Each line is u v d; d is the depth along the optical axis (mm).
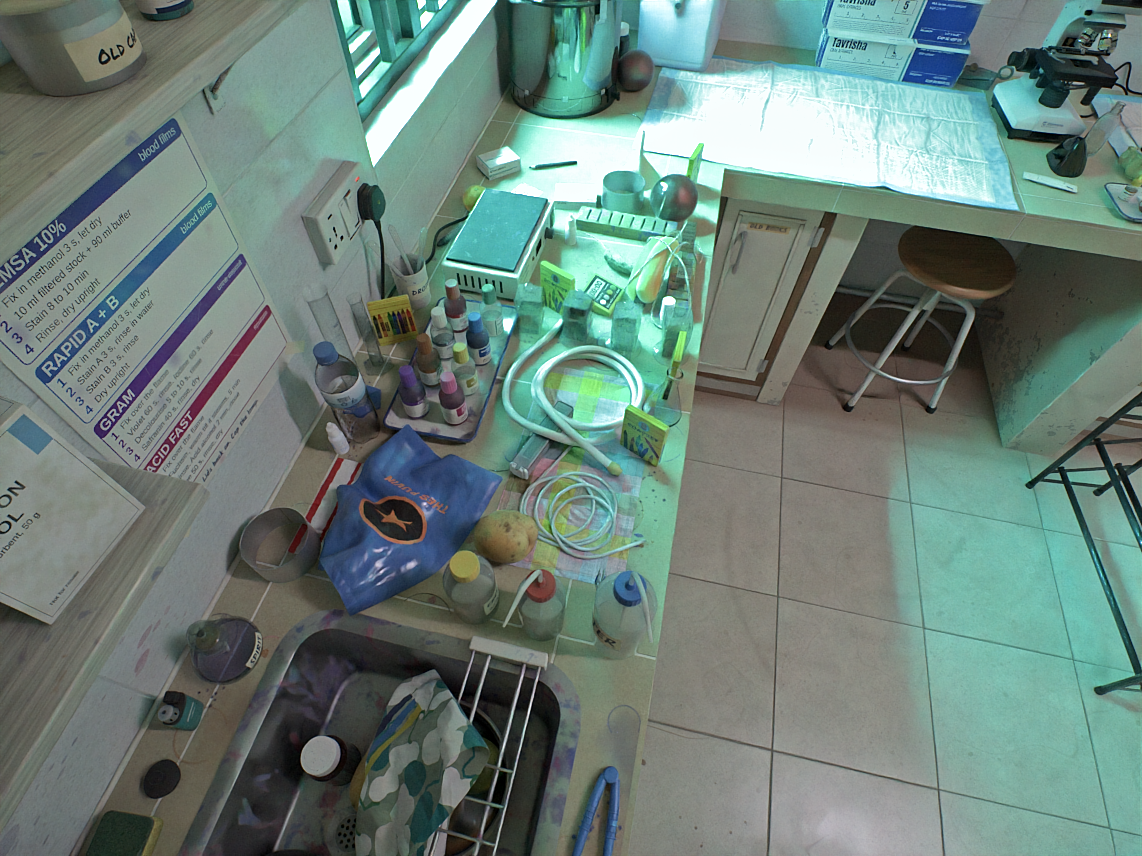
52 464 432
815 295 1700
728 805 1429
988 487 1930
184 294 666
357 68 1154
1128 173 1406
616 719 736
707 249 1241
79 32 388
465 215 1302
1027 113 1453
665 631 1666
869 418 2085
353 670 910
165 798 683
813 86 1633
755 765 1478
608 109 1561
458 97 1316
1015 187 1380
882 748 1499
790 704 1558
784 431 2052
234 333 759
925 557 1792
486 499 895
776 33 1766
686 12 1560
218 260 707
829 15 1601
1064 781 1453
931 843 1383
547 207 1211
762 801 1434
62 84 404
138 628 694
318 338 957
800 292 1704
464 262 1109
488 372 1047
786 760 1484
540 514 892
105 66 409
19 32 376
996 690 1577
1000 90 1541
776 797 1438
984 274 1683
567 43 1385
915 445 2022
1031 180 1387
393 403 984
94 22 392
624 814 679
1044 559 1789
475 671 797
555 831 668
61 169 362
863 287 2400
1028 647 1641
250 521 871
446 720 692
